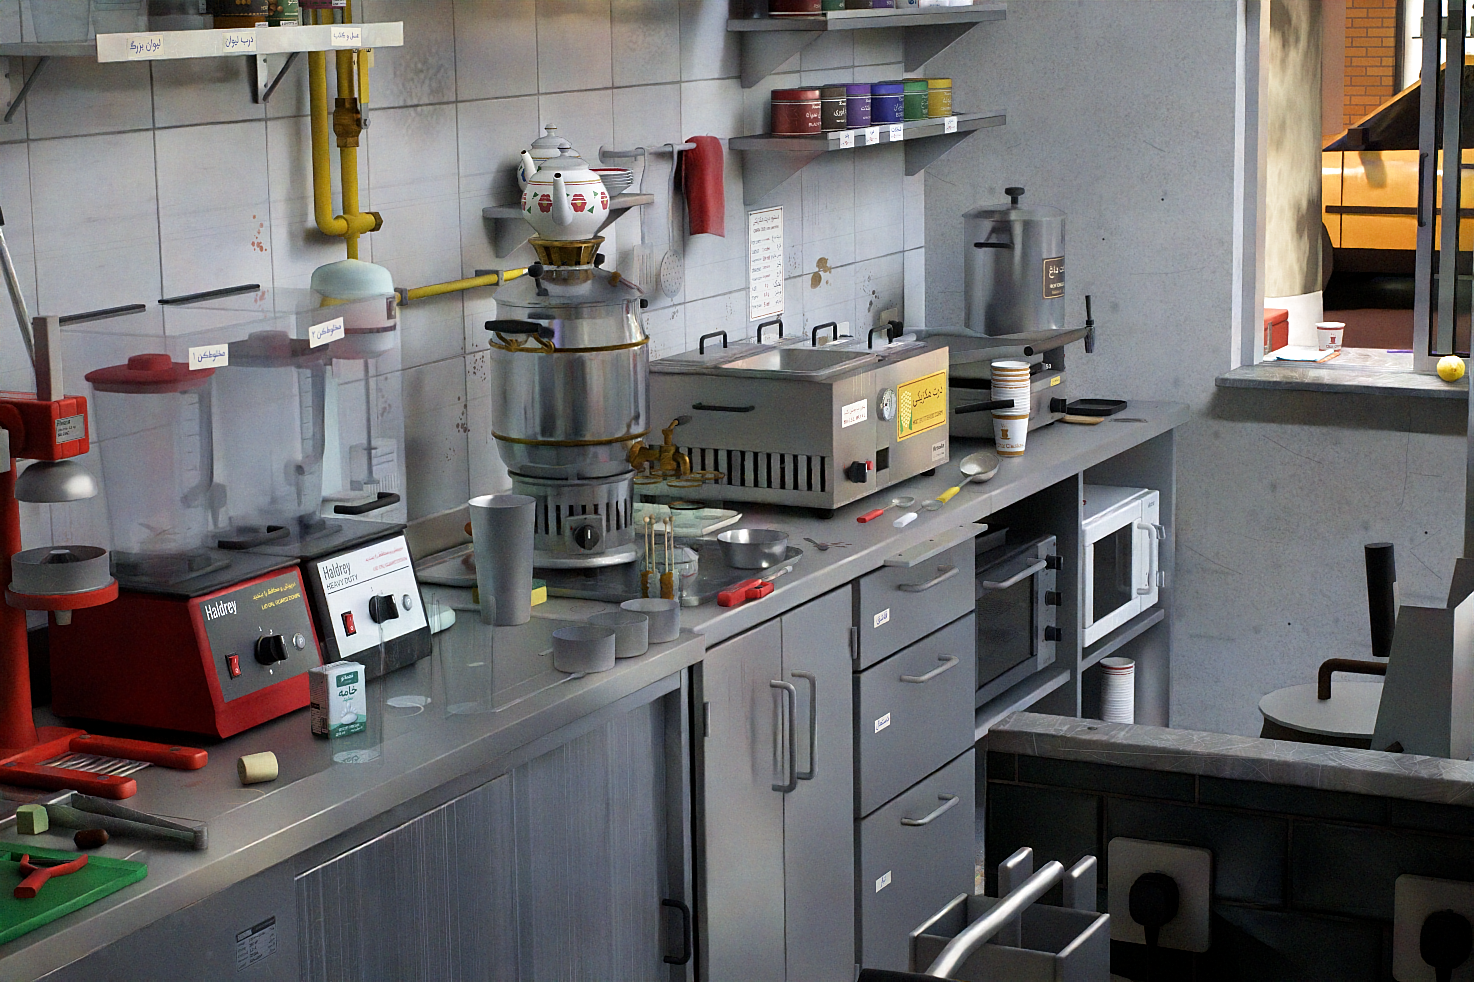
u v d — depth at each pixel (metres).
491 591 4.003
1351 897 2.189
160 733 3.474
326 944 3.222
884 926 4.681
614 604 4.143
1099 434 5.572
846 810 4.509
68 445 3.238
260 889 3.058
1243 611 6.004
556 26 4.731
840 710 4.461
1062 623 5.512
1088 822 2.279
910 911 4.777
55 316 3.226
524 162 4.533
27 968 2.713
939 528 4.765
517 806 3.625
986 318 5.827
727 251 5.349
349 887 3.256
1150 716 6.080
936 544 4.675
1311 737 2.440
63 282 3.666
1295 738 2.453
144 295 3.815
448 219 4.475
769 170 5.356
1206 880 2.230
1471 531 4.122
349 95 4.131
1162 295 5.967
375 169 4.284
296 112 4.094
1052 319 5.832
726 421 4.793
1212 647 6.049
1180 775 2.237
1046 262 5.799
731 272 5.370
